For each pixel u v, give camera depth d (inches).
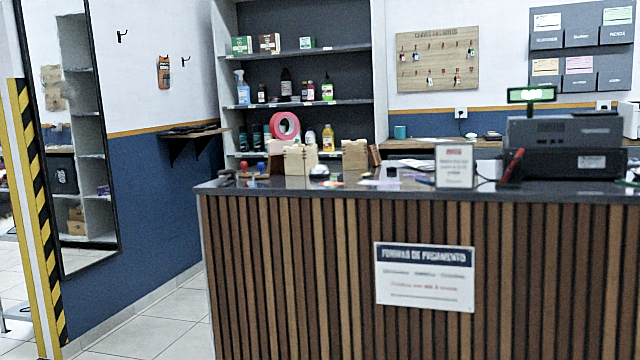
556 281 58.11
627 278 55.17
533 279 58.59
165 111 123.91
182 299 120.62
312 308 69.41
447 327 63.70
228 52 140.26
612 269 55.51
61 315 94.29
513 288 59.93
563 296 57.80
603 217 54.79
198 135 119.99
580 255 56.33
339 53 136.67
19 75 85.67
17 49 85.27
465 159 58.77
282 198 67.60
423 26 128.25
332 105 140.25
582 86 117.21
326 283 68.31
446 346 64.25
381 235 64.26
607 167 60.46
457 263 61.10
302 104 128.99
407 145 121.84
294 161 76.28
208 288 74.70
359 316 67.18
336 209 65.24
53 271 92.49
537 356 60.20
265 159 150.66
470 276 60.87
